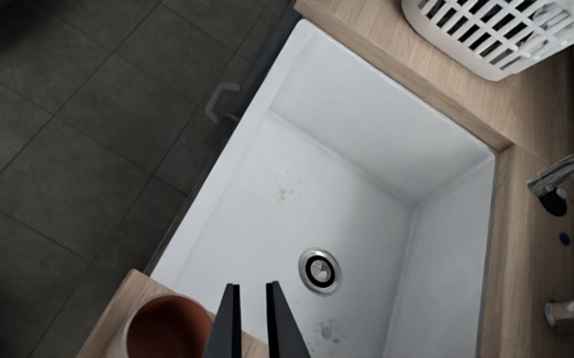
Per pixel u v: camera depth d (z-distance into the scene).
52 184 1.483
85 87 1.683
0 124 1.498
